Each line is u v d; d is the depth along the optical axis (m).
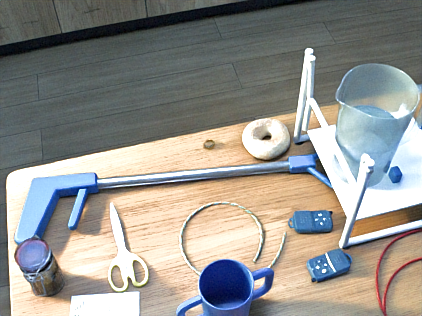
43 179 0.914
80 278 0.835
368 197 0.864
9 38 2.138
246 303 0.708
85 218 0.901
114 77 2.170
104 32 2.324
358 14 2.401
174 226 0.890
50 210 0.891
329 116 1.032
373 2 2.455
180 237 0.873
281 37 2.306
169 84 2.141
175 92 2.114
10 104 2.090
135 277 0.835
